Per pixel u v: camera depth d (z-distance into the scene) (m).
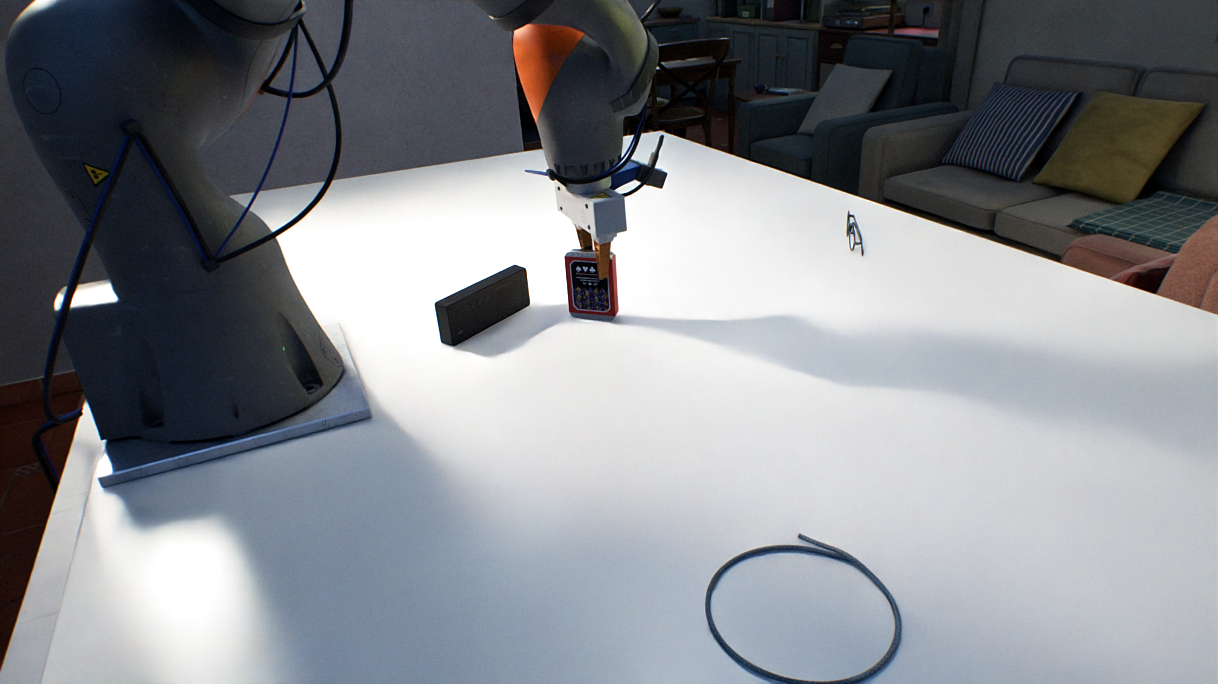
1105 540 0.645
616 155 0.965
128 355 0.821
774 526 0.680
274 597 0.636
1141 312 1.019
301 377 0.902
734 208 1.526
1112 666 0.535
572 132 0.924
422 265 1.328
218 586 0.652
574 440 0.819
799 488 0.726
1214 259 1.228
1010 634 0.563
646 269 1.255
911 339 0.985
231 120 0.813
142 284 0.787
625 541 0.673
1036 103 3.088
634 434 0.823
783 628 0.578
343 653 0.580
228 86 0.778
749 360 0.958
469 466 0.787
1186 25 2.974
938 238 1.310
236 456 0.827
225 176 2.755
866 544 0.654
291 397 0.866
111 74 0.683
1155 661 0.537
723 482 0.740
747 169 1.791
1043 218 2.677
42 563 0.696
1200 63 2.959
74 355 0.807
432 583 0.640
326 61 2.744
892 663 0.546
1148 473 0.720
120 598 0.646
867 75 3.767
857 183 3.627
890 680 0.533
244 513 0.738
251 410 0.840
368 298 1.207
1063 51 3.435
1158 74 2.798
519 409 0.882
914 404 0.847
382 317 1.138
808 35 5.792
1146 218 2.525
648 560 0.651
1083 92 3.032
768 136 4.085
